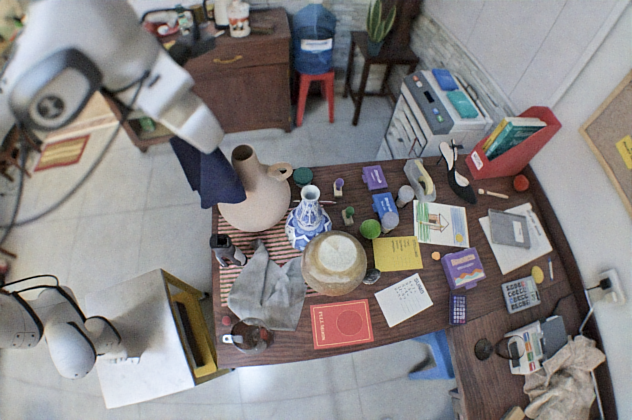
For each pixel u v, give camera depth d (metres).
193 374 0.755
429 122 1.049
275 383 1.186
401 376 1.207
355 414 1.108
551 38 0.667
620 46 0.431
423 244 0.803
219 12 1.266
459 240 0.808
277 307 0.690
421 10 1.455
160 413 1.045
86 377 1.076
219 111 1.692
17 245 1.430
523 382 0.568
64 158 1.855
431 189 0.837
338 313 0.695
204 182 0.525
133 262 1.465
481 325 0.670
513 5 0.784
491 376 0.589
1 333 0.280
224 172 0.538
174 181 1.769
